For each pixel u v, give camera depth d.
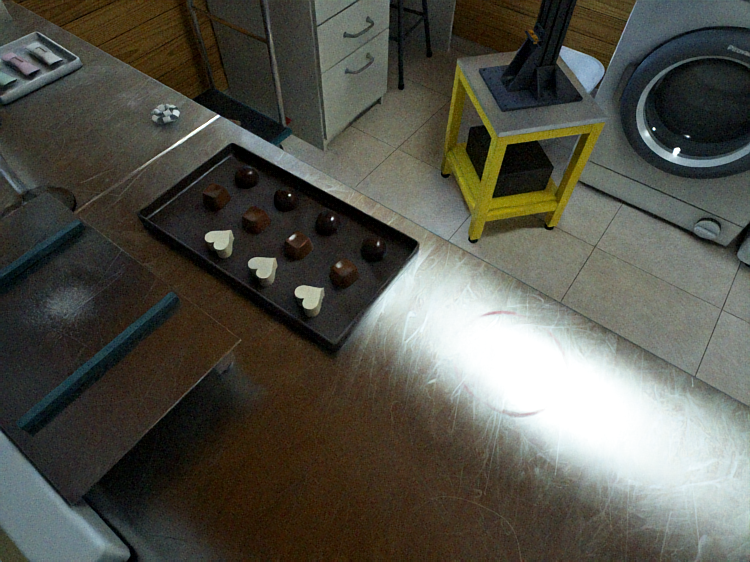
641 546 0.369
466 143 1.767
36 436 0.359
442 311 0.486
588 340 0.468
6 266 0.436
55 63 0.717
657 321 1.518
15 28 0.788
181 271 0.513
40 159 0.611
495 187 1.568
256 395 0.436
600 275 1.617
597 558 0.364
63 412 0.369
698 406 0.431
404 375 0.447
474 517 0.380
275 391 0.438
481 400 0.434
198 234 0.537
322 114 1.812
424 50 2.385
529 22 2.081
